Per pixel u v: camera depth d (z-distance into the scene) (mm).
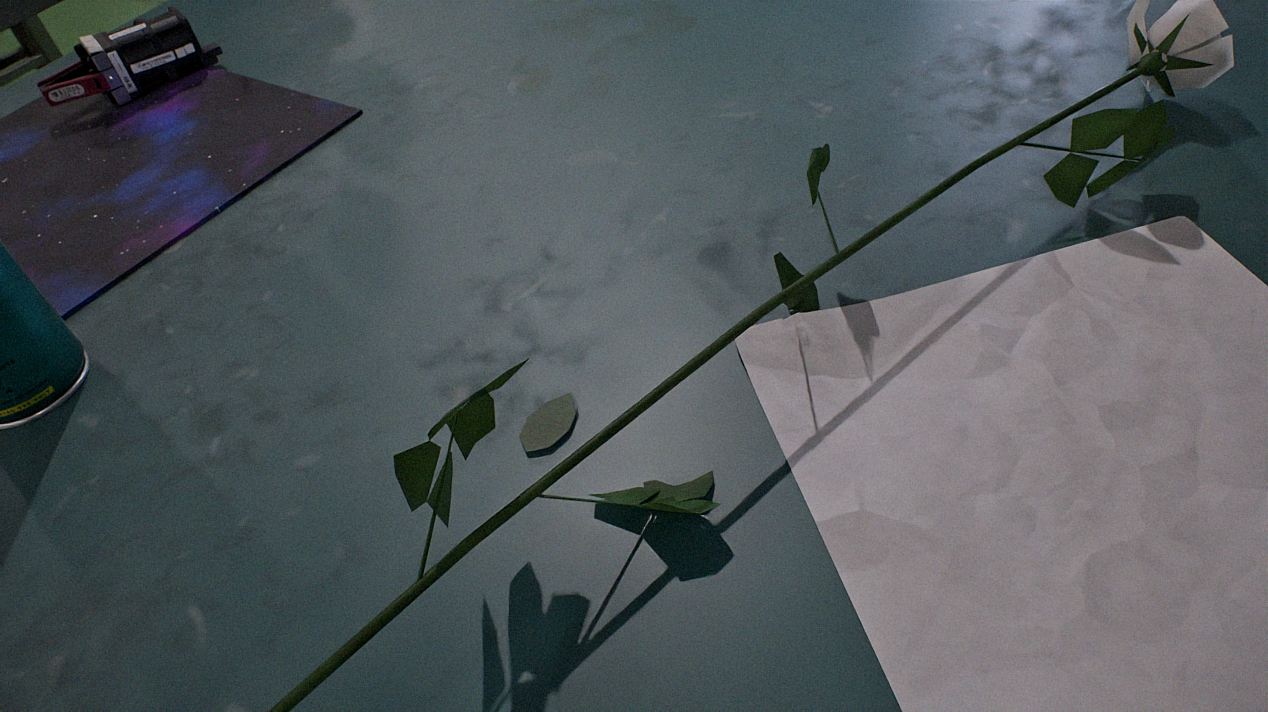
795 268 433
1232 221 429
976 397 381
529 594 351
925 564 332
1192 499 333
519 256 498
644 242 489
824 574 336
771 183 507
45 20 3161
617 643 331
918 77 557
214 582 379
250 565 382
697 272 465
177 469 428
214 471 423
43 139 688
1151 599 310
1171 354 379
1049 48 556
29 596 390
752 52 611
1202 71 472
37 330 455
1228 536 321
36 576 397
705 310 445
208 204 583
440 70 667
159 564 390
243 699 339
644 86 603
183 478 423
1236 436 347
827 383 399
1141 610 308
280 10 795
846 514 352
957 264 438
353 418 432
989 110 522
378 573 369
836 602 328
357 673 339
